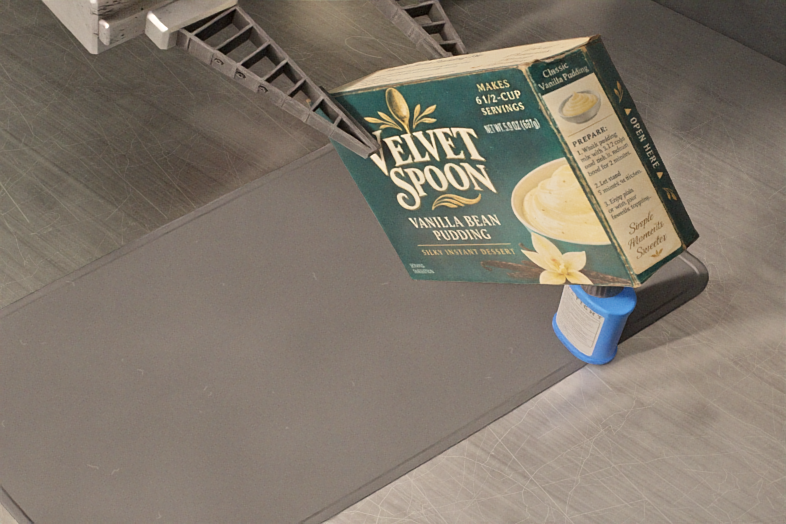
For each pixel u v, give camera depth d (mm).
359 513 543
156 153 672
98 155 672
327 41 725
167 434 567
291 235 636
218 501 546
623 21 736
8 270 625
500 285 616
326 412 573
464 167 383
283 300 612
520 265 398
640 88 700
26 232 640
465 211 398
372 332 600
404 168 407
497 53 380
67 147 676
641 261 363
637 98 696
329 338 598
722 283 617
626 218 359
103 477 553
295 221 641
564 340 590
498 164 371
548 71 341
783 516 538
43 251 632
